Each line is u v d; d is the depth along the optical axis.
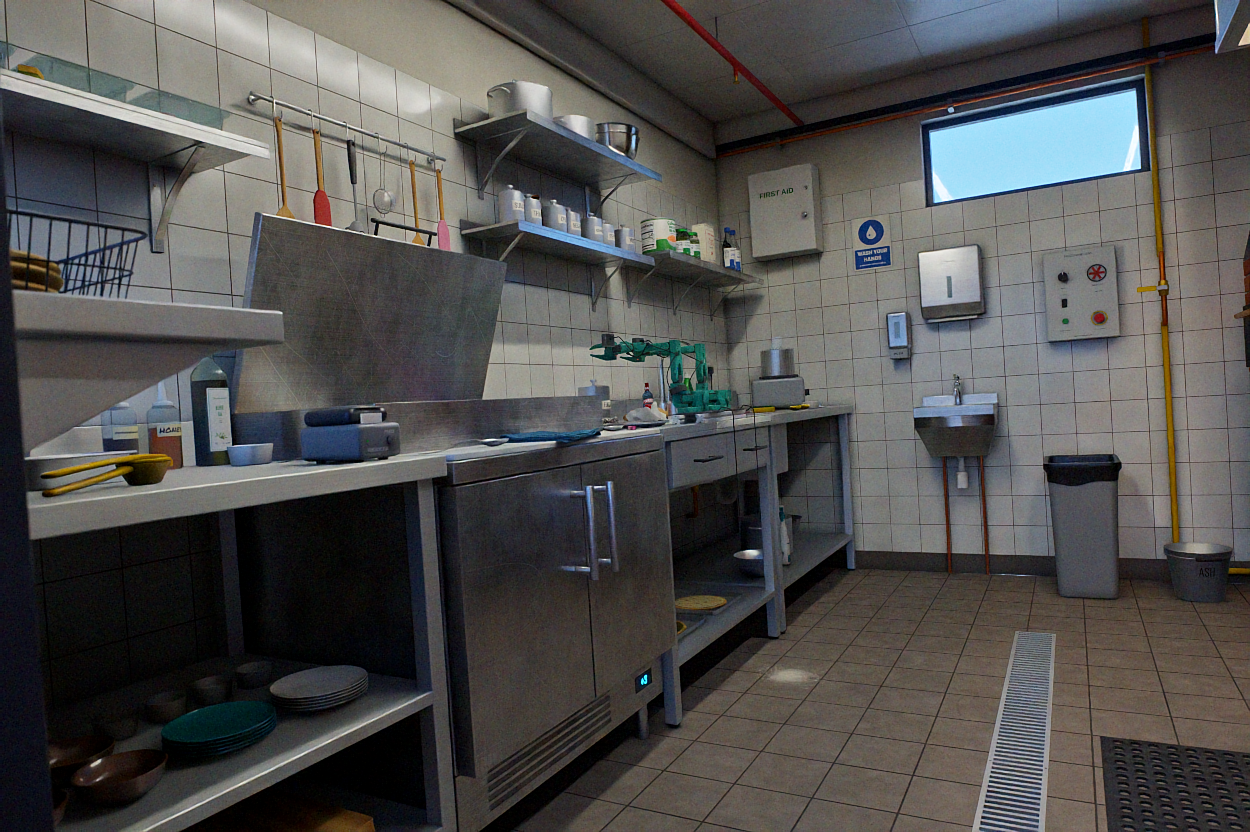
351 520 1.683
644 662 2.162
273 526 1.809
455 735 1.576
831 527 4.430
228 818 1.465
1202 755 1.967
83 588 1.593
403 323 2.249
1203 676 2.490
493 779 1.668
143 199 1.738
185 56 1.838
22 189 1.531
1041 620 3.199
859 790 1.931
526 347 2.950
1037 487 3.918
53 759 1.210
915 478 4.200
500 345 2.816
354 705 1.441
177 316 0.655
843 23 3.494
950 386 4.096
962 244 4.039
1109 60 3.625
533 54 3.088
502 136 2.707
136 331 0.625
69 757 1.224
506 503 1.675
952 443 3.893
